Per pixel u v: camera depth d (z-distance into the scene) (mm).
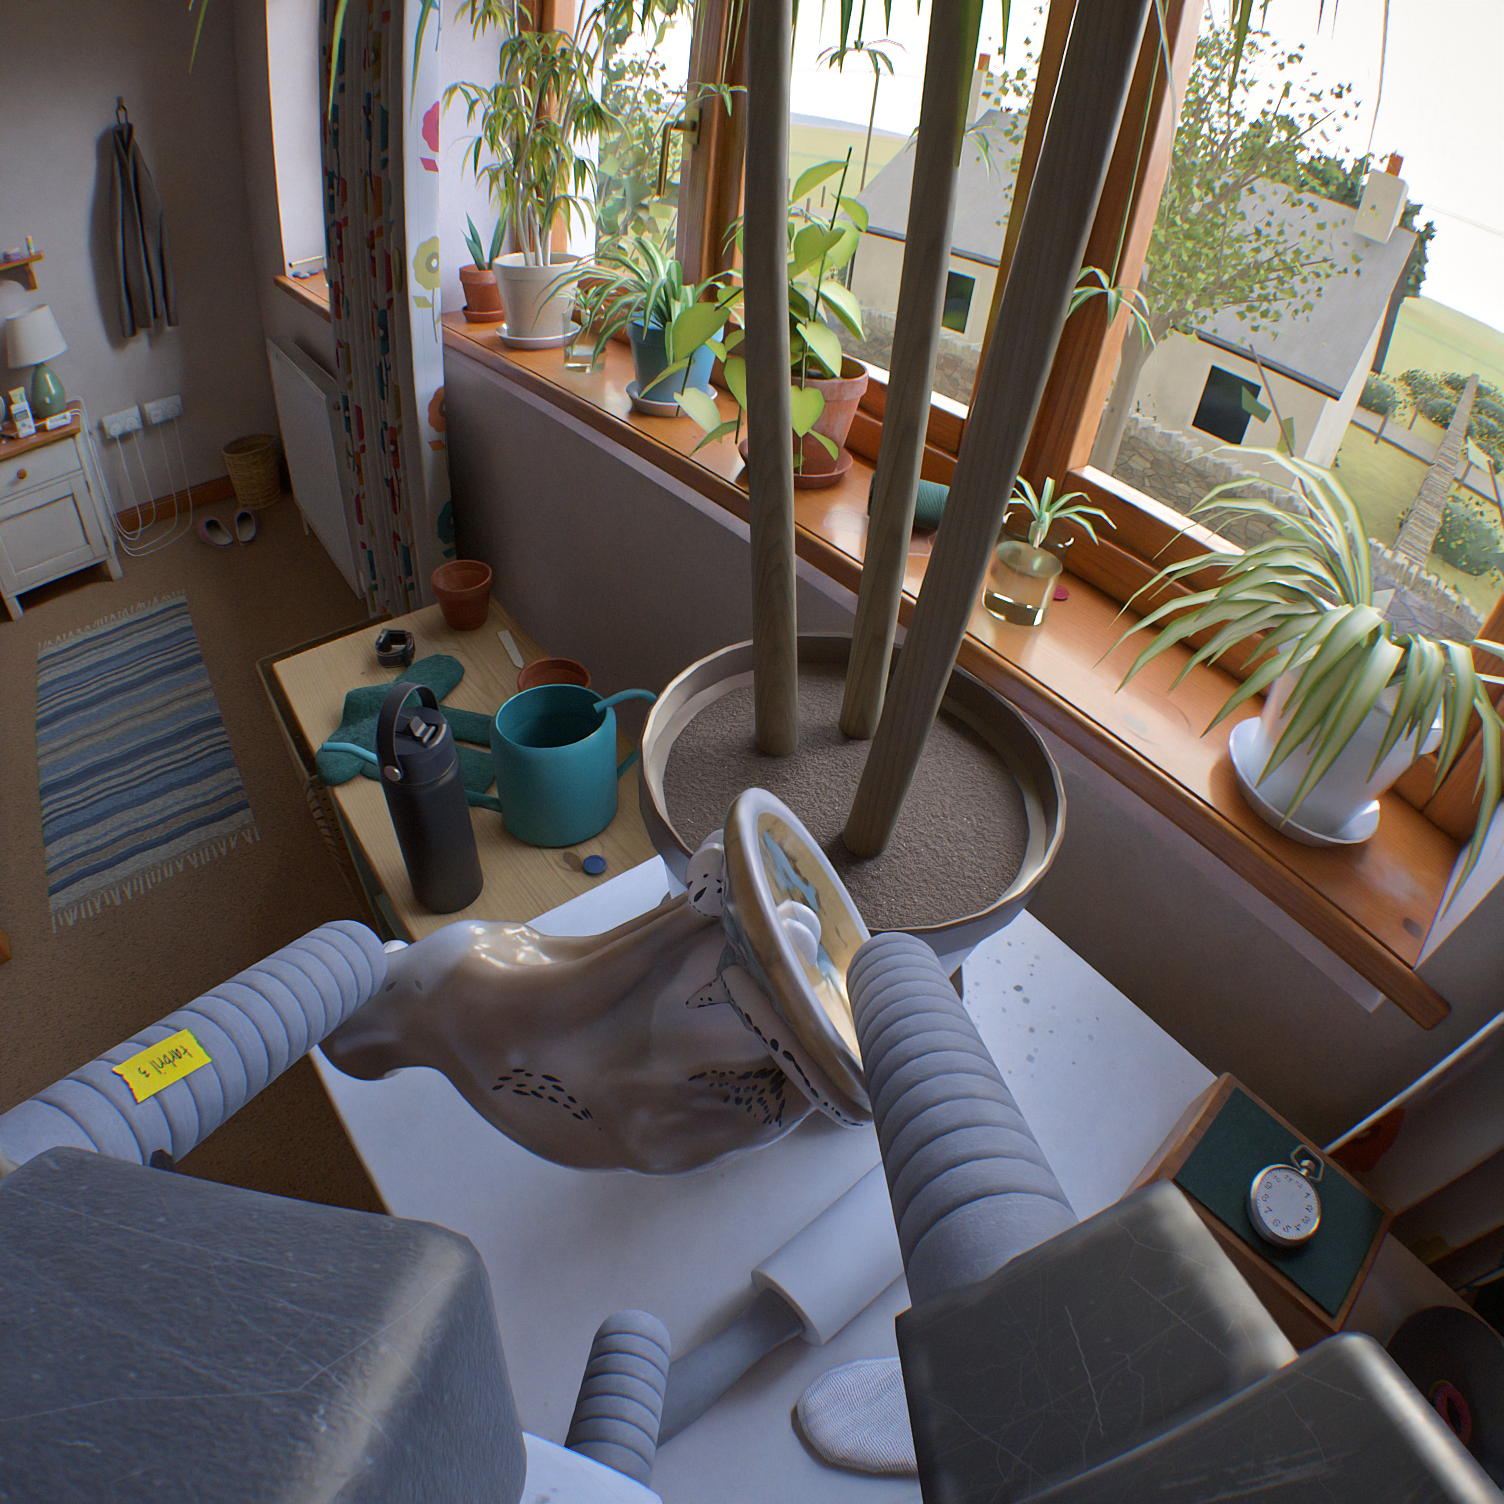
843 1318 348
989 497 254
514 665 1090
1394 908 499
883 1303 386
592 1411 127
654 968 150
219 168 2171
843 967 165
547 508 1230
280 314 2339
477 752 952
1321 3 304
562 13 1033
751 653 469
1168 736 616
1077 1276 51
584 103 851
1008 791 428
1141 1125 469
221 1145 1228
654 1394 136
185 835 1715
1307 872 519
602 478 1067
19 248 1805
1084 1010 532
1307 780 386
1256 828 548
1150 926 646
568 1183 421
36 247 1902
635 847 885
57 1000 1356
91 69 1654
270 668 1587
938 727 459
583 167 936
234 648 2243
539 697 866
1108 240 621
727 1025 148
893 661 483
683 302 857
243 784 1858
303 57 1707
